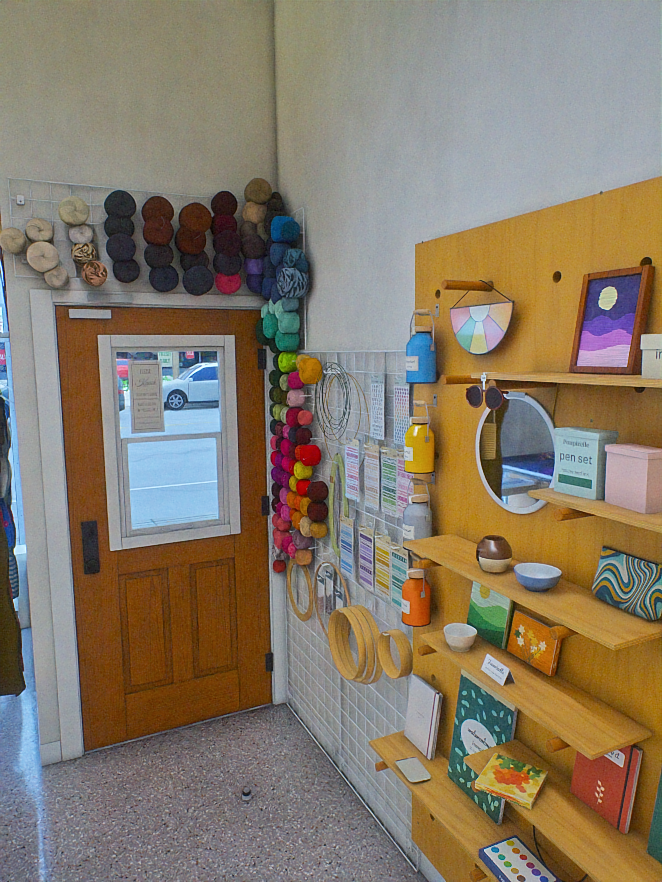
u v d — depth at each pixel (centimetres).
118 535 291.4
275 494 314.1
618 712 136.4
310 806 261.2
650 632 120.3
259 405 315.3
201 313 297.7
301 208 278.2
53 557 279.9
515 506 162.4
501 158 167.6
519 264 156.4
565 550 149.1
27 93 256.9
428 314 186.5
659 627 122.5
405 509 193.8
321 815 256.1
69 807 262.0
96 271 264.1
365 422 243.6
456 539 180.8
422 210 201.0
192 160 287.9
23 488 272.6
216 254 289.6
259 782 276.1
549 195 153.7
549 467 150.9
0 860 234.9
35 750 300.0
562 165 149.5
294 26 277.3
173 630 309.0
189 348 297.5
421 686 202.7
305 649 313.7
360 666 231.3
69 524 283.5
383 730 247.0
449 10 182.7
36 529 276.6
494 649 165.6
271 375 307.2
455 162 184.8
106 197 274.0
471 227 180.3
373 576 246.0
